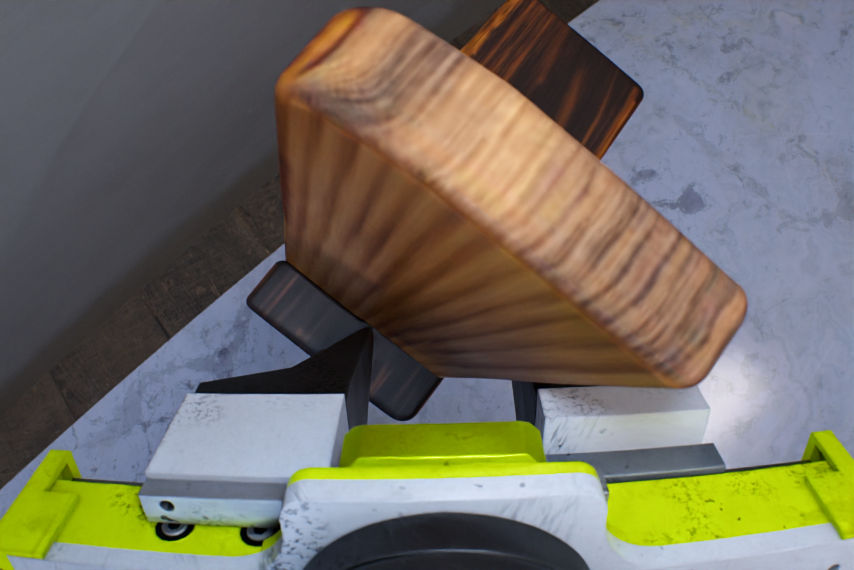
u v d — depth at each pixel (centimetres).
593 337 8.6
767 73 49.2
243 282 50.1
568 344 9.5
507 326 10.9
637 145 49.0
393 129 7.8
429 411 45.7
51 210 49.4
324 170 10.1
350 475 10.2
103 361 50.1
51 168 46.0
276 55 54.3
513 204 7.7
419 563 8.8
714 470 12.7
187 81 49.5
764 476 12.4
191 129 54.4
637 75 50.6
